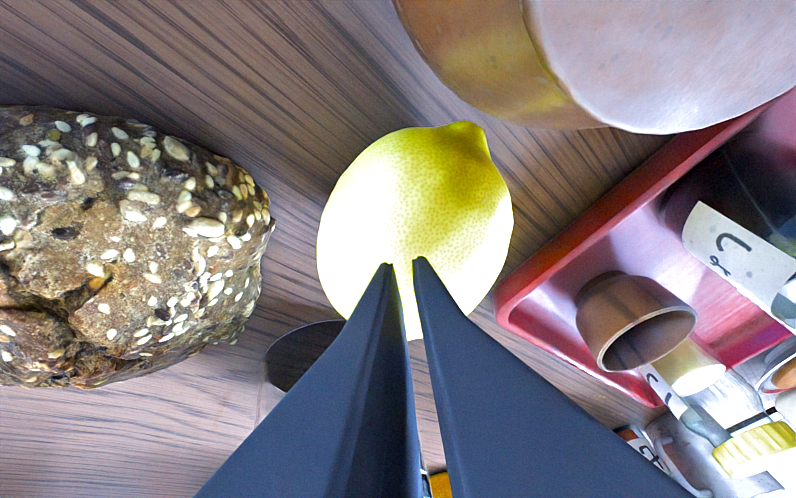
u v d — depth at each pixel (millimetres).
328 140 122
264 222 123
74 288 95
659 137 151
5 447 189
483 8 55
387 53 109
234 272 129
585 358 235
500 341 225
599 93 55
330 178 131
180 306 117
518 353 239
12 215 84
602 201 159
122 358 117
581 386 295
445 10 61
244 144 117
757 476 323
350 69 110
